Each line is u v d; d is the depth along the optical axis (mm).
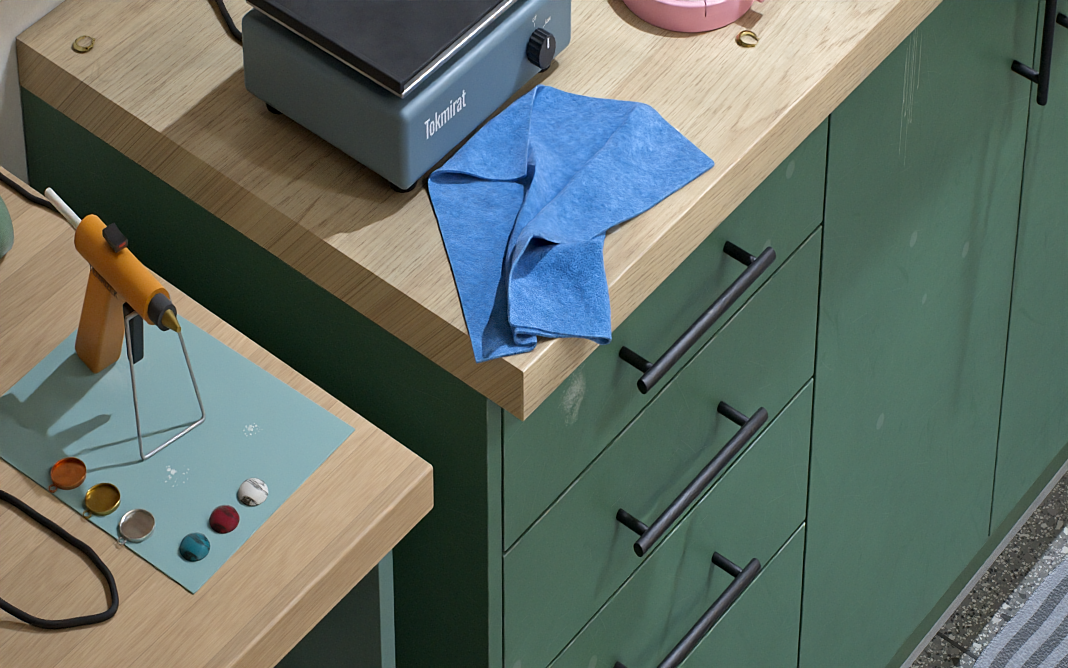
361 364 2580
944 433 3286
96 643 2276
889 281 3052
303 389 2471
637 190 2591
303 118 2624
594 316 2480
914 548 3315
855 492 3141
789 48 2738
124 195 2727
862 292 3008
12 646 2274
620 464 2703
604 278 2495
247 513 2369
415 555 2631
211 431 2434
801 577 3095
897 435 3185
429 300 2497
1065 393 3546
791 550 3055
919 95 2978
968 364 3283
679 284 2691
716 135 2650
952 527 3386
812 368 2967
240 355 2498
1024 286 3345
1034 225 3316
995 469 3442
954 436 3312
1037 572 3685
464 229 2557
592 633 2757
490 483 2527
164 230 2705
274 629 2294
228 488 2389
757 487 2947
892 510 3234
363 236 2554
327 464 2410
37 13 2768
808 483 3044
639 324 2654
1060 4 3192
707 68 2717
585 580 2715
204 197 2644
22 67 2761
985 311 3277
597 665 2784
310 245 2566
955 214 3135
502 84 2640
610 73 2712
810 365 2961
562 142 2639
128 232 2745
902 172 2999
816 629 3165
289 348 2643
